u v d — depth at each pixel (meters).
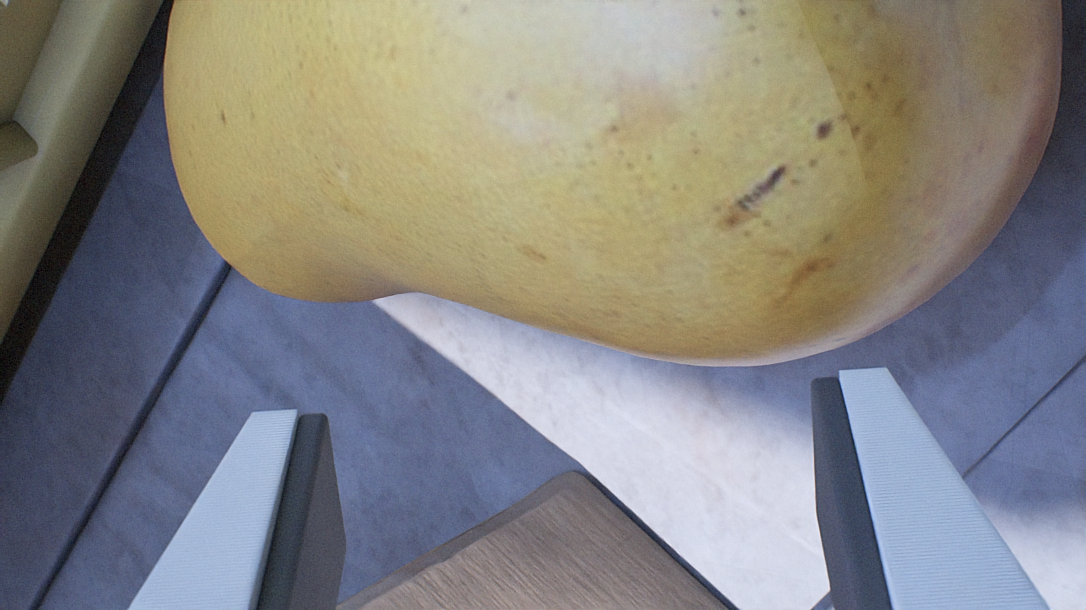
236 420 0.338
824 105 0.190
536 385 0.298
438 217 0.214
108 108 0.307
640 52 0.192
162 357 0.338
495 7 0.198
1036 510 0.254
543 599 0.277
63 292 0.347
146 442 0.353
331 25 0.213
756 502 0.283
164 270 0.330
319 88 0.218
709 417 0.282
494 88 0.200
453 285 0.226
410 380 0.312
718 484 0.285
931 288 0.210
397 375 0.313
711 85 0.191
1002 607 0.122
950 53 0.196
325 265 0.246
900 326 0.260
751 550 0.286
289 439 0.148
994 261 0.249
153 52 0.319
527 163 0.201
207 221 0.255
